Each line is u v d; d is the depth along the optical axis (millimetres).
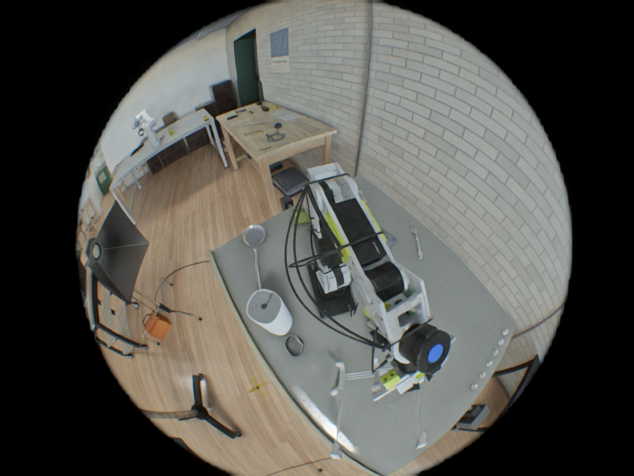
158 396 882
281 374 522
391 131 1092
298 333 603
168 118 2422
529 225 581
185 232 1982
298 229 848
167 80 1815
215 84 2489
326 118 1521
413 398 459
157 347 1202
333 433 403
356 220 321
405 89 812
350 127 1366
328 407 461
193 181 2566
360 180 1048
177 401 929
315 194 333
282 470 665
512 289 794
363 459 325
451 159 858
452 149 818
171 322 1375
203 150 3182
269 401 1095
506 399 747
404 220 885
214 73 2488
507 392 808
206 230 1995
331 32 805
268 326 464
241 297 668
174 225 2050
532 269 620
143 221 2118
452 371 494
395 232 843
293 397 478
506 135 495
